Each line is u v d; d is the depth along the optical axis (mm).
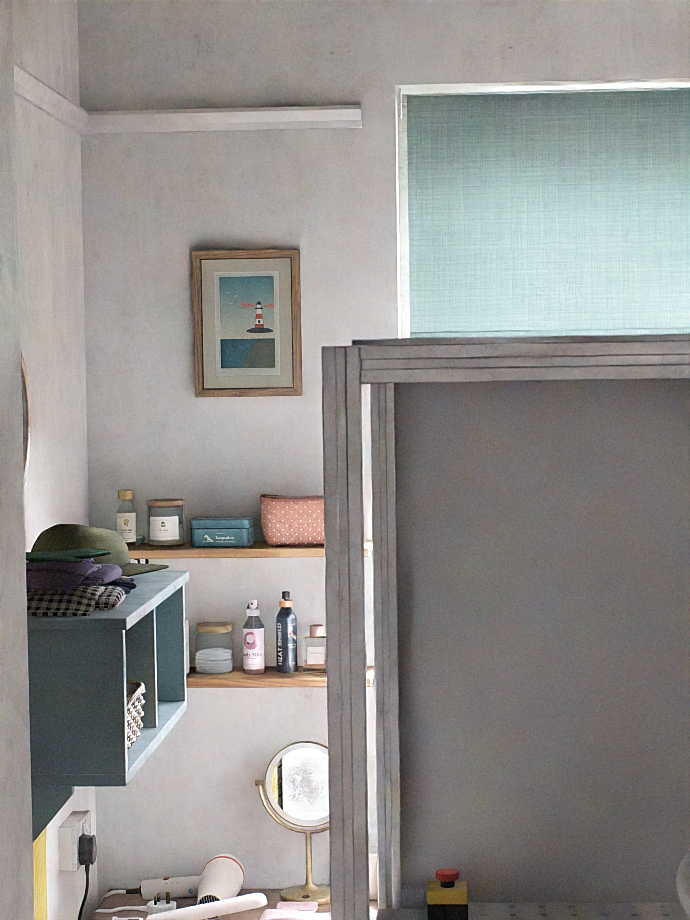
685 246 3872
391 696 3226
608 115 3867
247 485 3909
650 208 3872
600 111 3868
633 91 3873
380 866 3242
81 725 2752
